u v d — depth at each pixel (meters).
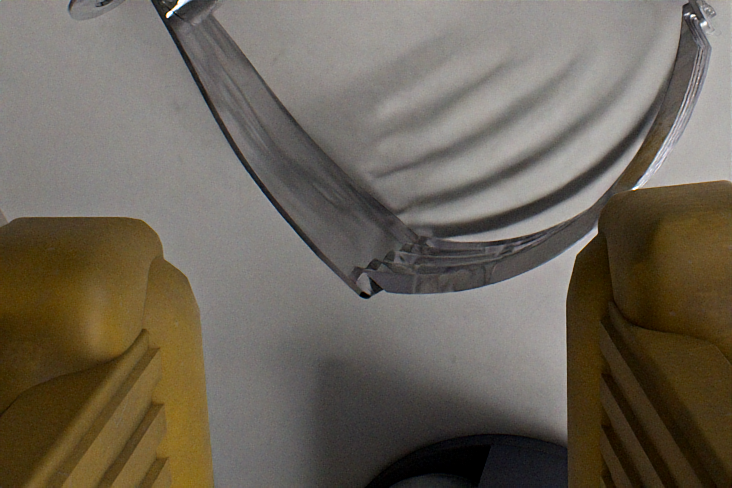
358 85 0.312
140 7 0.318
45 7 0.322
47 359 0.078
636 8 0.300
